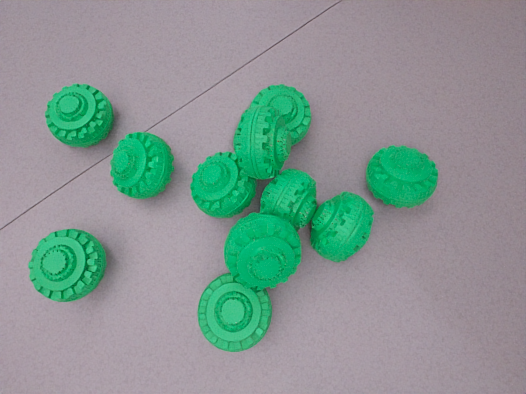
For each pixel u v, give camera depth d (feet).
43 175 1.651
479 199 1.610
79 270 1.359
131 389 1.403
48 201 1.617
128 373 1.419
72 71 1.804
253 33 1.862
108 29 1.873
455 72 1.792
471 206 1.601
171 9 1.906
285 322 1.470
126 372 1.420
